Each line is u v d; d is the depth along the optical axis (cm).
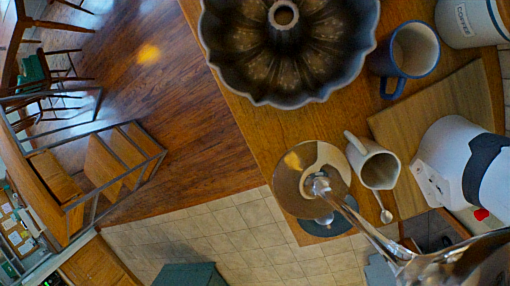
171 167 162.6
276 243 166.2
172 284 184.4
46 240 172.4
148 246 221.5
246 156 142.0
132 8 121.3
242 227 168.0
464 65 24.1
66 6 132.1
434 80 26.6
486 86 23.0
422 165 29.9
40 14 140.5
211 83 128.8
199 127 142.5
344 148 34.4
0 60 79.4
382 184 26.8
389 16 25.3
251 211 159.0
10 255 135.7
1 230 137.2
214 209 167.8
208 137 143.7
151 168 160.6
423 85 27.4
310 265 167.9
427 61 20.4
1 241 131.4
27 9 120.6
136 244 228.8
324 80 28.2
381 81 27.0
